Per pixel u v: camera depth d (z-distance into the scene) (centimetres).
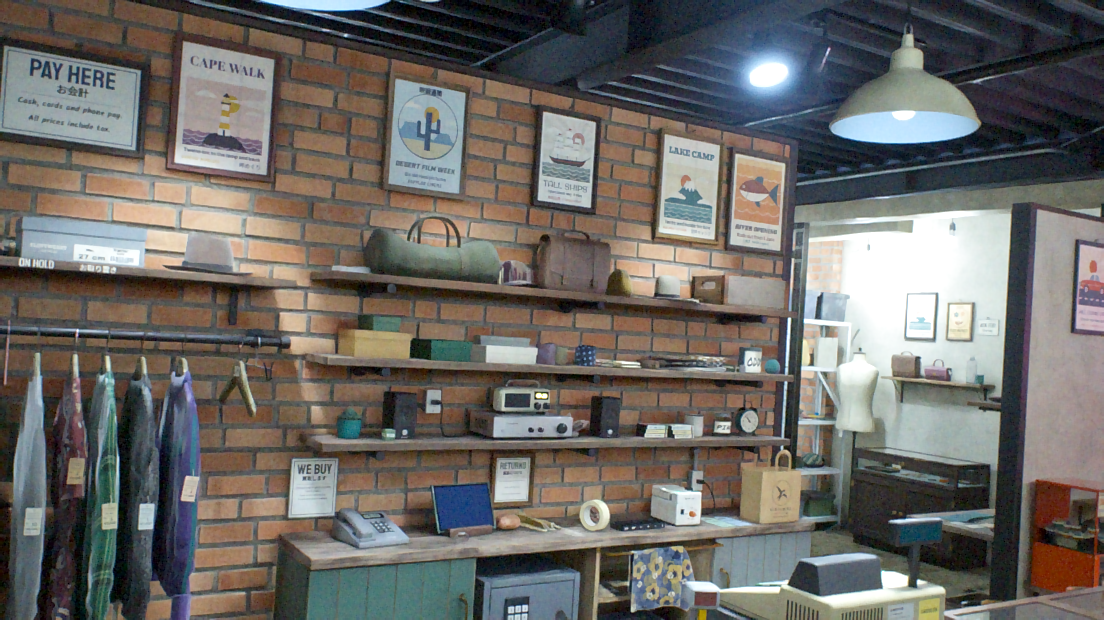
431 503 351.5
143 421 248.9
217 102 308.1
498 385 353.9
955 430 780.3
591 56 374.6
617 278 377.8
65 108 284.8
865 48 391.5
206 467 309.1
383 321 319.6
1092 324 490.4
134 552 241.4
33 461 227.5
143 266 275.2
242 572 316.0
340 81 330.6
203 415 308.4
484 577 333.5
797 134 562.0
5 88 276.5
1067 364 480.5
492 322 364.1
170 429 270.2
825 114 516.9
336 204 331.7
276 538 321.8
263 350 318.2
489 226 362.4
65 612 238.8
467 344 332.6
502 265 348.2
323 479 328.7
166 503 266.3
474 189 358.7
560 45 395.7
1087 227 487.9
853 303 879.7
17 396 280.9
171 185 302.2
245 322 315.1
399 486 344.7
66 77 284.8
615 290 378.1
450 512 335.7
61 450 246.5
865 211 639.8
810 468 856.5
